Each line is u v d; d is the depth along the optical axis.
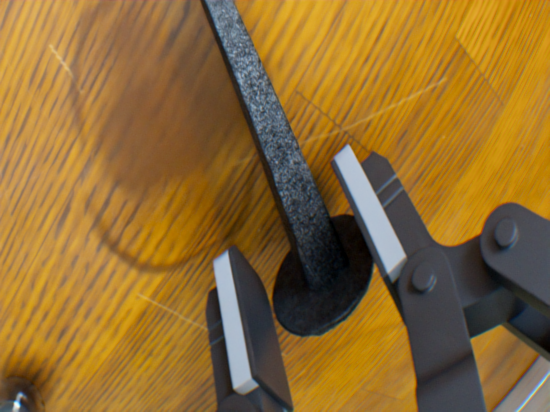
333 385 0.169
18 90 0.122
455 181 0.135
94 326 0.151
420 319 0.071
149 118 0.124
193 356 0.157
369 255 0.111
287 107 0.124
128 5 0.115
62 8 0.115
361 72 0.121
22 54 0.118
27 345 0.155
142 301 0.146
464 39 0.118
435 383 0.058
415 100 0.124
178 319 0.150
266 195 0.133
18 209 0.134
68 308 0.148
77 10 0.115
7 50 0.118
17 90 0.122
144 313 0.148
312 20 0.116
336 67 0.120
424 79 0.122
